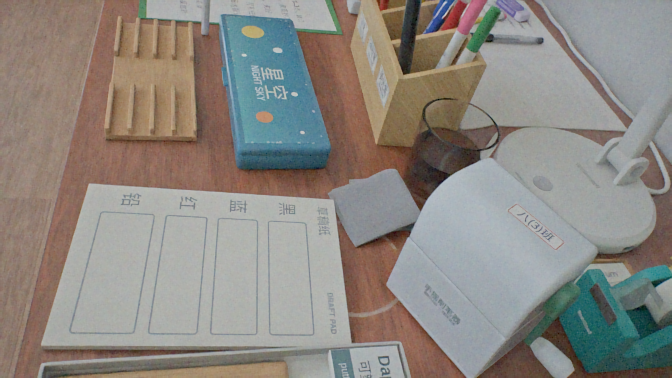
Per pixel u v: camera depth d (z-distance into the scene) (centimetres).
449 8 51.6
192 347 33.6
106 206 39.3
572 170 51.8
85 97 47.6
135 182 42.1
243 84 49.4
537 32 75.4
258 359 33.5
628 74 68.2
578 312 39.3
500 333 32.5
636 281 40.0
